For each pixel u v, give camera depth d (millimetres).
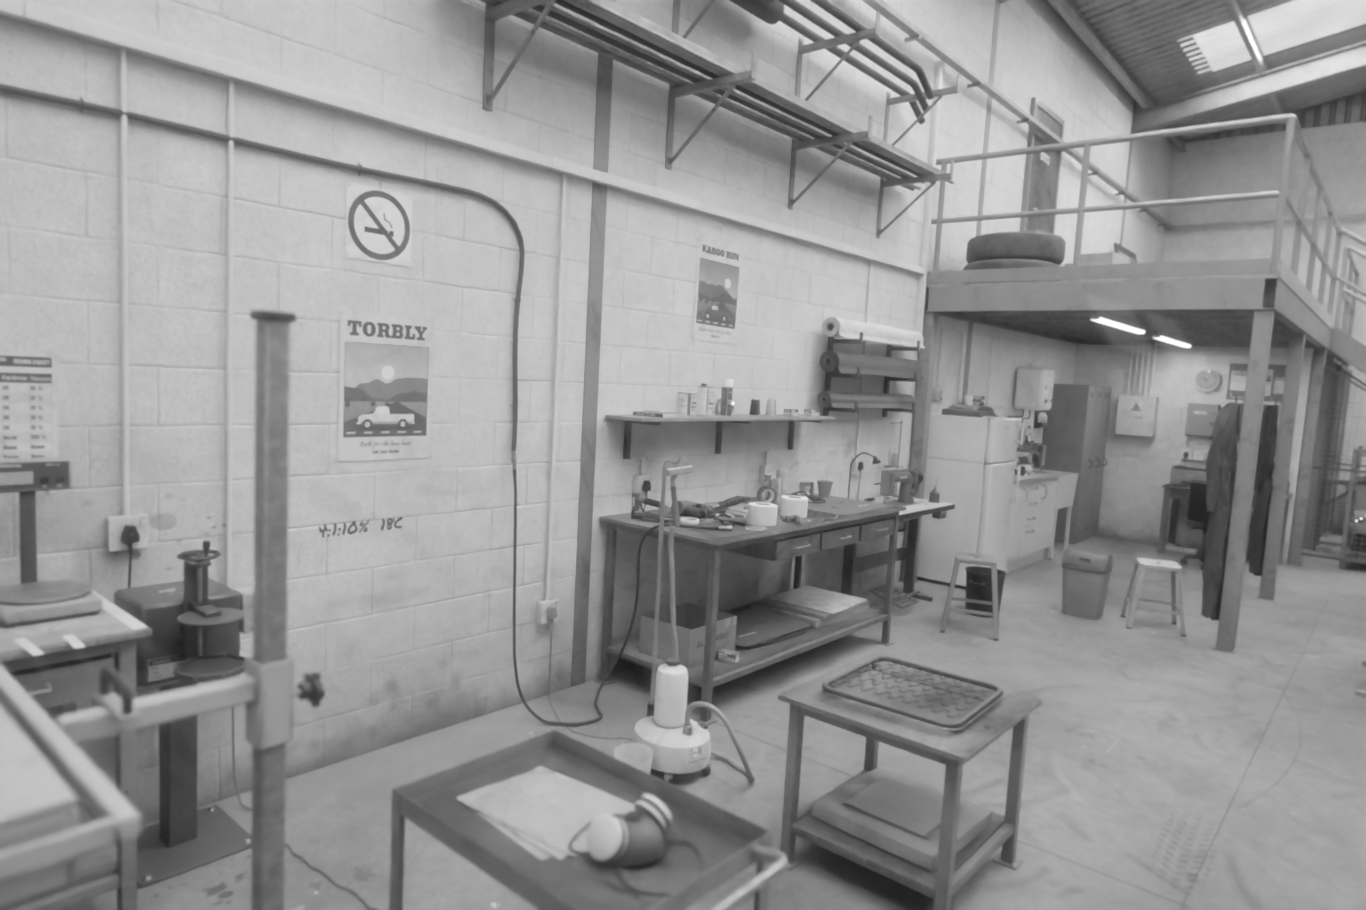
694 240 4894
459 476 3841
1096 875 2998
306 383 3271
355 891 2669
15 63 2518
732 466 5386
